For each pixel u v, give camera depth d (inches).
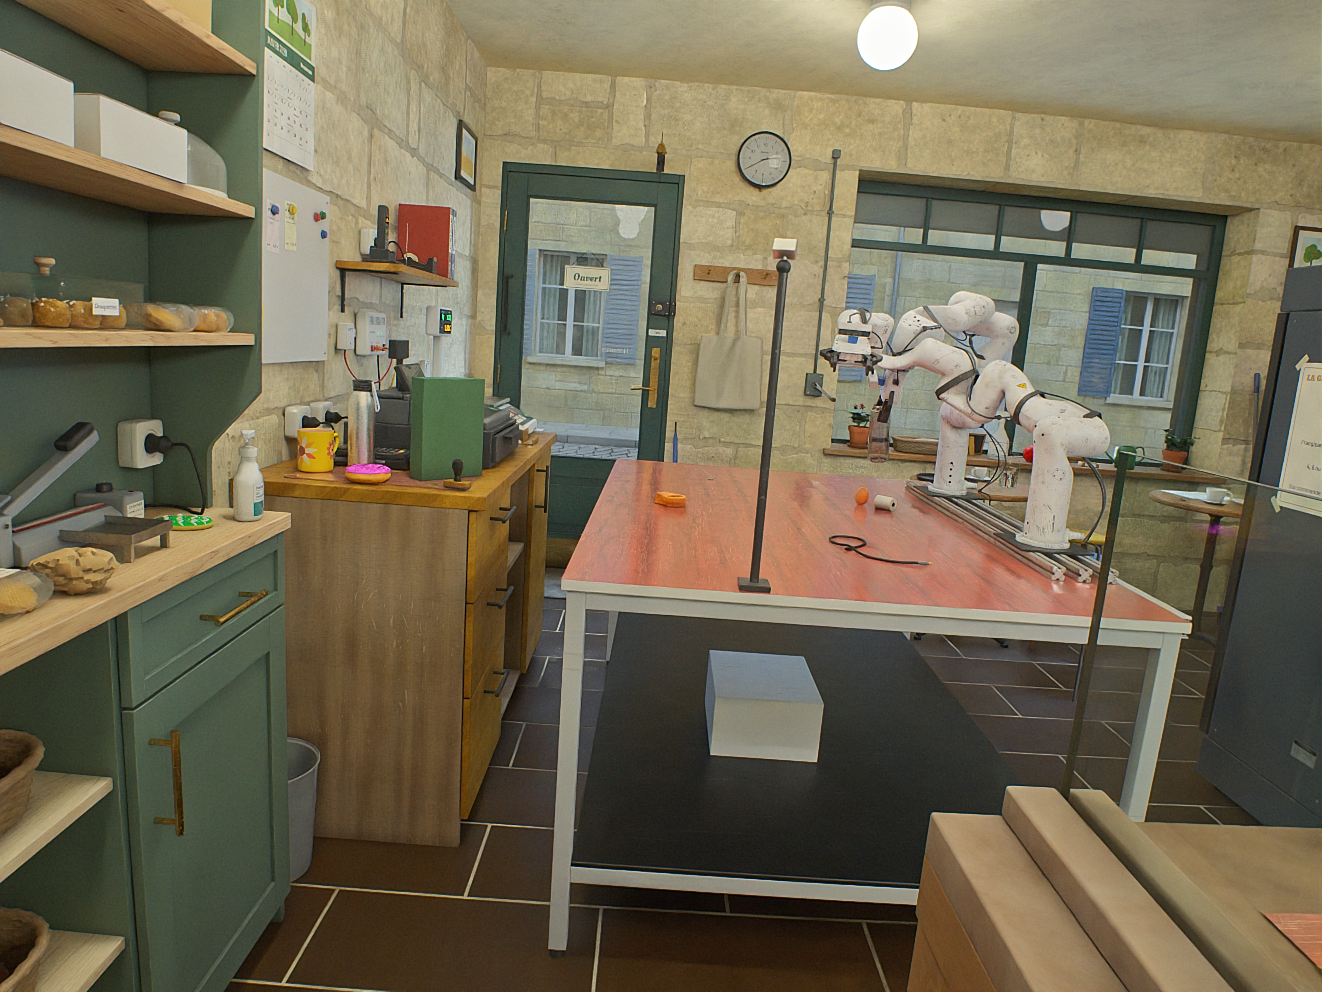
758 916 75.29
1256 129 164.80
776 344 60.35
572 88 167.72
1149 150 170.38
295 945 66.99
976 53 139.50
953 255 184.73
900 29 118.38
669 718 93.87
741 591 62.54
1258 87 141.55
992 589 68.22
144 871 47.26
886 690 106.27
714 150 170.13
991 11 122.15
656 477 112.66
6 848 38.62
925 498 109.17
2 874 37.33
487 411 99.21
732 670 92.08
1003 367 87.49
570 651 63.56
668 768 82.68
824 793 79.99
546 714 112.96
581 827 71.45
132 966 47.71
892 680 109.75
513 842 83.67
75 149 40.42
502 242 173.13
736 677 90.19
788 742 85.73
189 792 52.54
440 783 80.86
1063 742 115.34
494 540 86.54
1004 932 22.06
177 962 51.93
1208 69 135.80
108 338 44.31
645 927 72.70
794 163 170.89
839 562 73.55
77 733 45.13
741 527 85.04
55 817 41.43
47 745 45.25
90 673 44.53
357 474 76.74
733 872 66.73
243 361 61.38
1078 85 150.08
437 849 81.48
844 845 71.54
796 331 176.47
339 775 80.67
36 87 37.36
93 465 55.70
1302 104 147.37
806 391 176.54
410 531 76.54
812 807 77.33
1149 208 182.55
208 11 54.50
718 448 180.60
